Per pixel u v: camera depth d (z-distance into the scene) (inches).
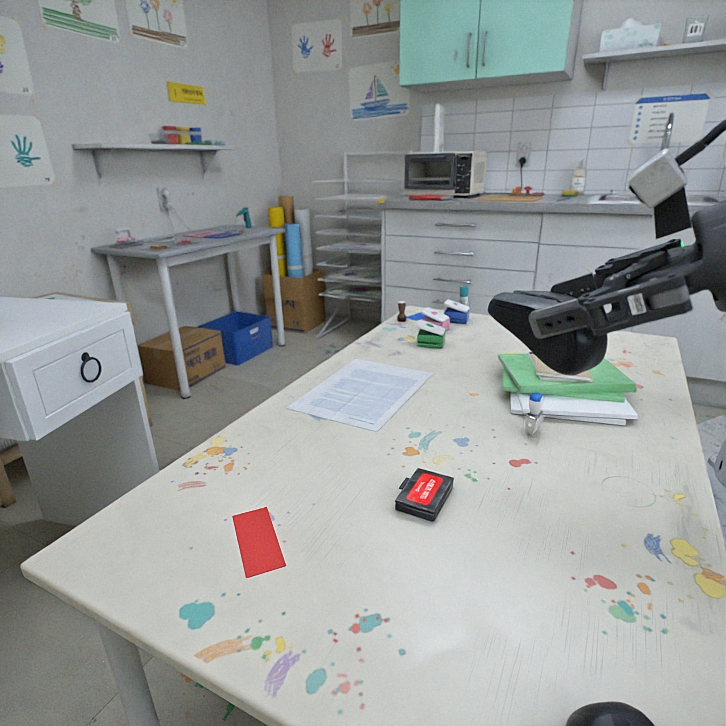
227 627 20.57
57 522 61.38
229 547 24.87
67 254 84.95
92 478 56.59
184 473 30.93
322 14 112.82
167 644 19.90
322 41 114.98
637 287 12.38
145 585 22.73
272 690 18.07
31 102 76.11
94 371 43.07
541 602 21.41
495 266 92.96
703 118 87.67
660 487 28.64
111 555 24.53
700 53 85.15
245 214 108.61
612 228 81.65
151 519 26.96
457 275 97.09
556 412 35.95
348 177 124.14
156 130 96.66
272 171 129.97
